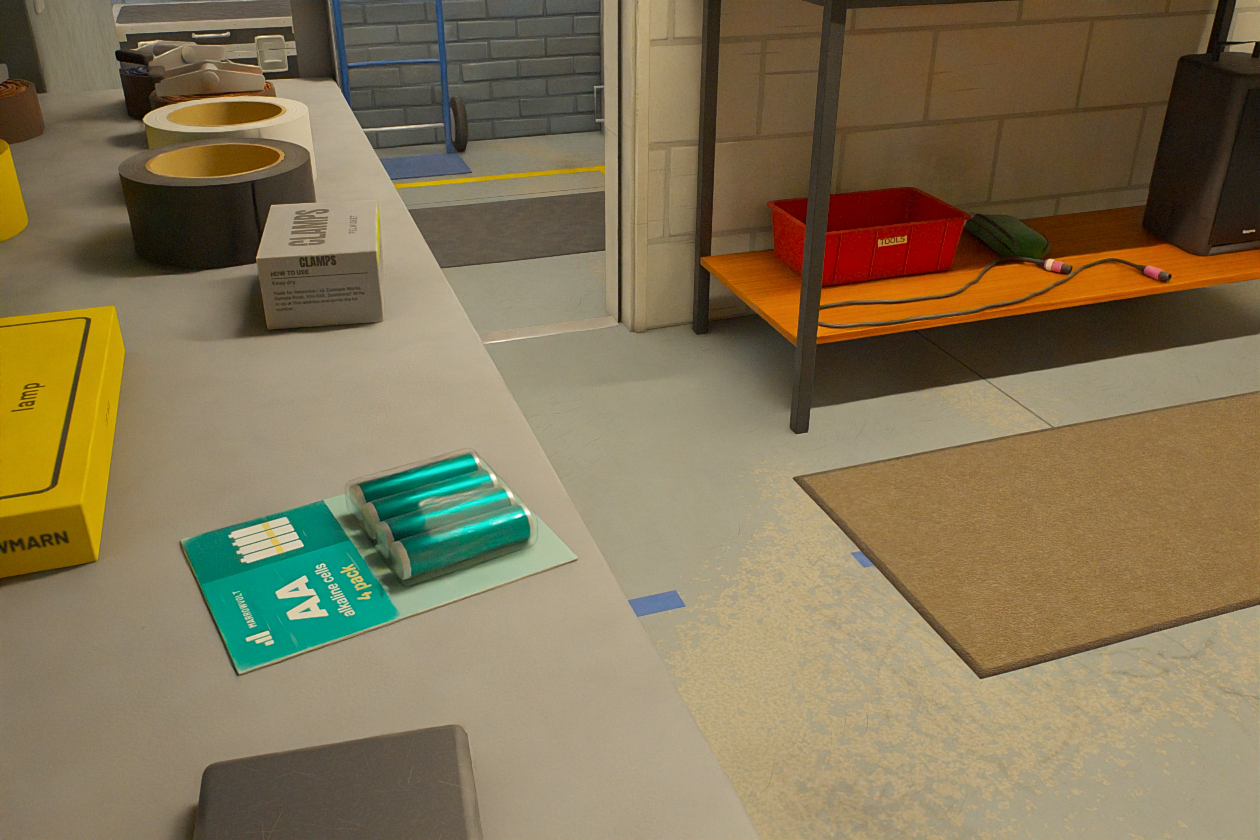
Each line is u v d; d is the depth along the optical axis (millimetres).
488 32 4181
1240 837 1365
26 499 386
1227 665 1645
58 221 734
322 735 322
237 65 937
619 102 2506
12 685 340
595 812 297
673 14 2401
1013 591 1793
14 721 326
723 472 2129
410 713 330
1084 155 2936
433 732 303
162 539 409
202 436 478
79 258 672
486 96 4286
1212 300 2917
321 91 1095
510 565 394
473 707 332
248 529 413
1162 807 1406
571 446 2215
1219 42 2544
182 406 502
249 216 653
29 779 306
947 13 2616
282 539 407
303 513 423
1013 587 1802
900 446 2221
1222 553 1890
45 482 396
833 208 2612
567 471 2129
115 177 826
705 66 2405
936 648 1676
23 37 1093
